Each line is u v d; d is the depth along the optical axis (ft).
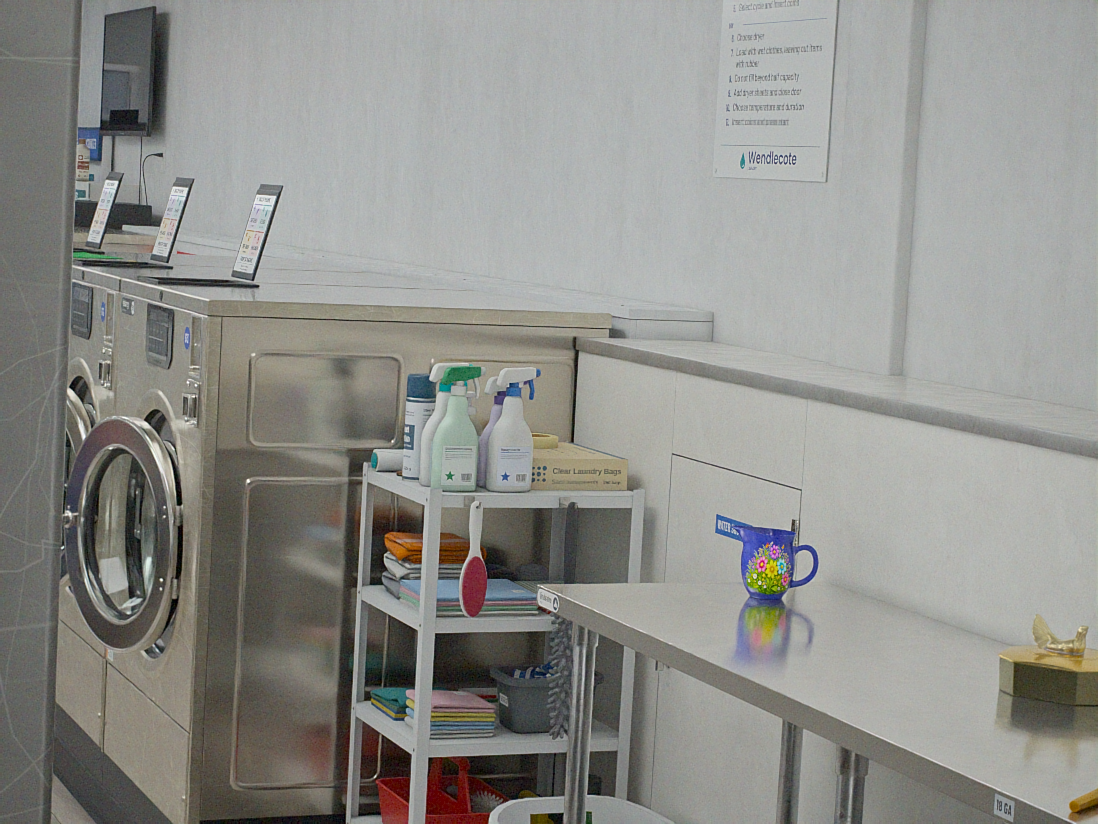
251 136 32.648
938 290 17.045
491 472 17.977
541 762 19.832
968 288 16.698
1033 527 13.890
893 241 17.379
